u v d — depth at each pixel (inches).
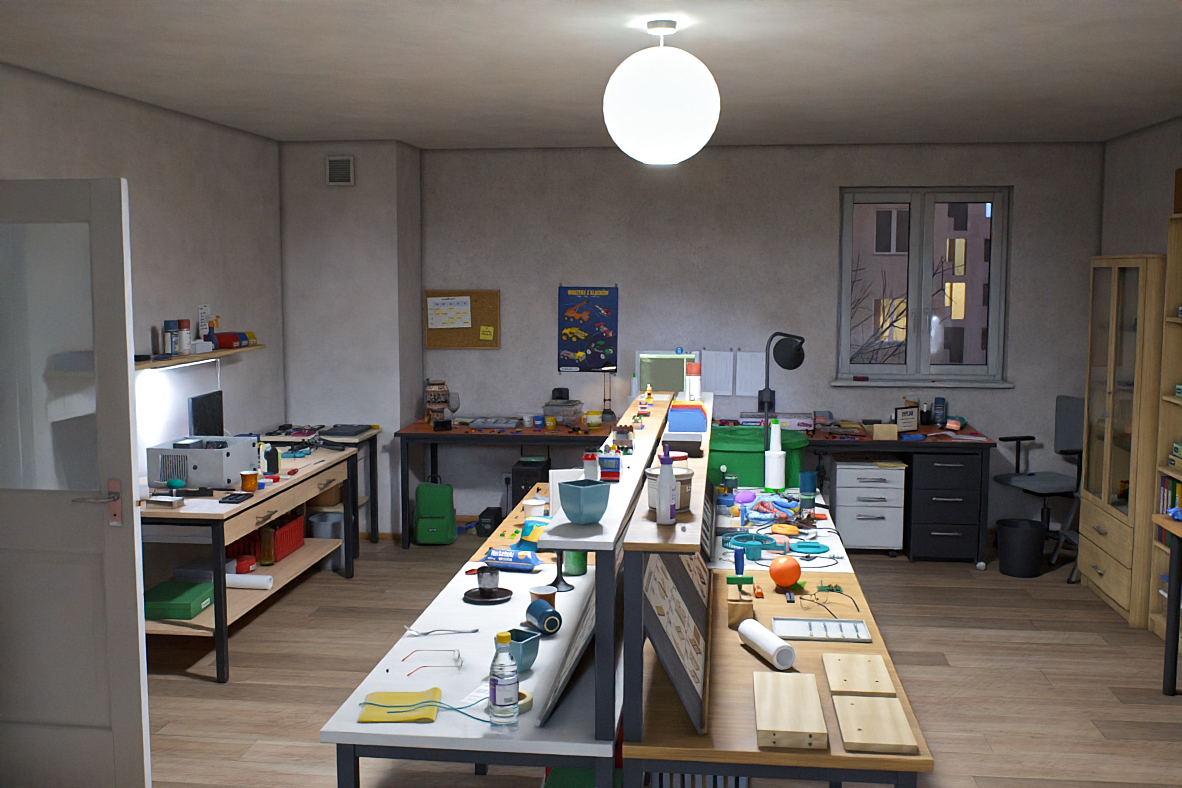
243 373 271.74
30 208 144.17
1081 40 162.06
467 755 100.31
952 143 295.08
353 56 174.98
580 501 100.91
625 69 147.72
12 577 149.71
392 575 263.32
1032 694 189.35
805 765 95.86
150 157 226.32
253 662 204.92
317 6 141.51
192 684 193.98
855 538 278.08
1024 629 223.65
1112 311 233.82
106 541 147.22
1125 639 217.35
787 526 175.24
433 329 315.39
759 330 305.50
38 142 189.15
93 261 143.72
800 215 301.33
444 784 156.48
